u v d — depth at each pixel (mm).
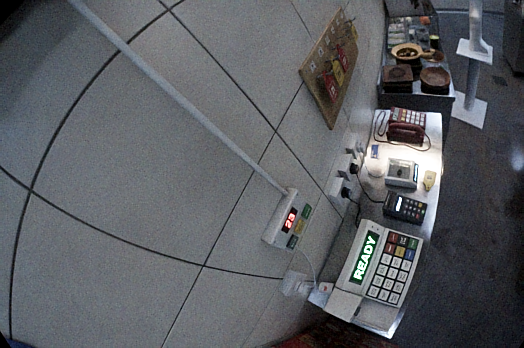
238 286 387
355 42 663
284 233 420
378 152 858
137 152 215
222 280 350
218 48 271
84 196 168
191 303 300
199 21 236
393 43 1103
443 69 728
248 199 371
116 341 182
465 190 1030
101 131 177
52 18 86
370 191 789
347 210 810
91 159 172
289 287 492
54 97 123
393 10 1287
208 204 307
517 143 741
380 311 489
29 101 98
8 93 72
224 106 301
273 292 497
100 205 185
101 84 165
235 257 368
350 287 548
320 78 479
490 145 970
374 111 994
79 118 153
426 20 1035
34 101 103
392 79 901
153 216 241
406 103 950
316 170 549
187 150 268
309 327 860
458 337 519
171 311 268
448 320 654
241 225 368
